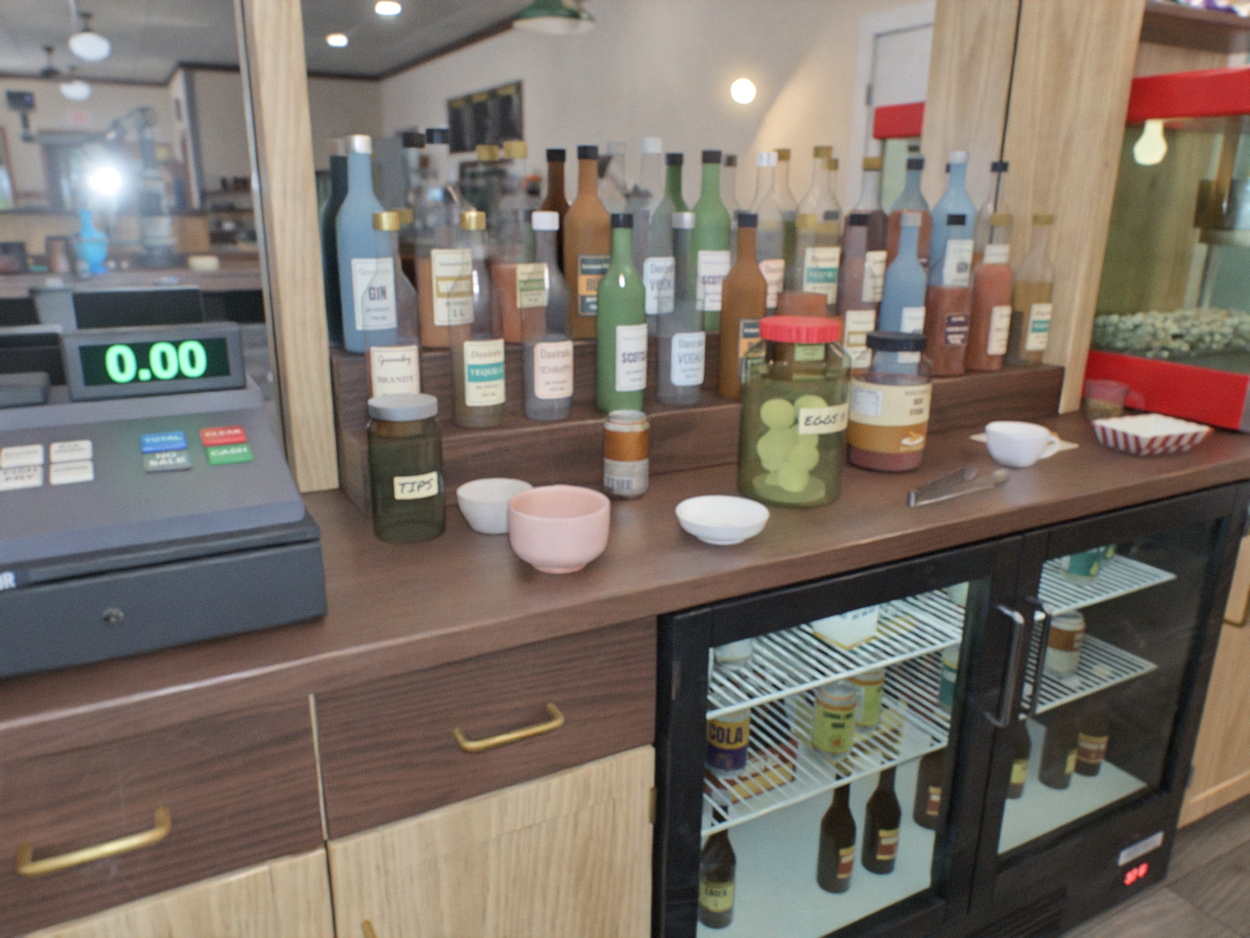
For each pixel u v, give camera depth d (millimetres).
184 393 1059
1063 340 1871
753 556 1127
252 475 944
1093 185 1772
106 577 817
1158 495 1484
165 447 967
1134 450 1588
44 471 905
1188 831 2024
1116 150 1769
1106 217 1807
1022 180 1906
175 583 845
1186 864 1922
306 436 1326
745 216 1463
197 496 897
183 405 1048
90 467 913
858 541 1183
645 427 1308
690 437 1467
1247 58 3005
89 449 943
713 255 1556
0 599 780
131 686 816
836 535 1200
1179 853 1955
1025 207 1908
